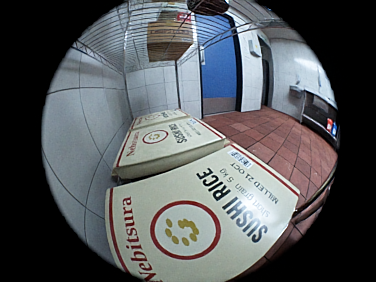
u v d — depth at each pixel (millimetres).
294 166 348
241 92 1339
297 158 390
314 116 716
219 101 1376
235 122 1076
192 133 349
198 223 97
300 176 258
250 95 1461
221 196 135
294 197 72
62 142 51
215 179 170
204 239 72
